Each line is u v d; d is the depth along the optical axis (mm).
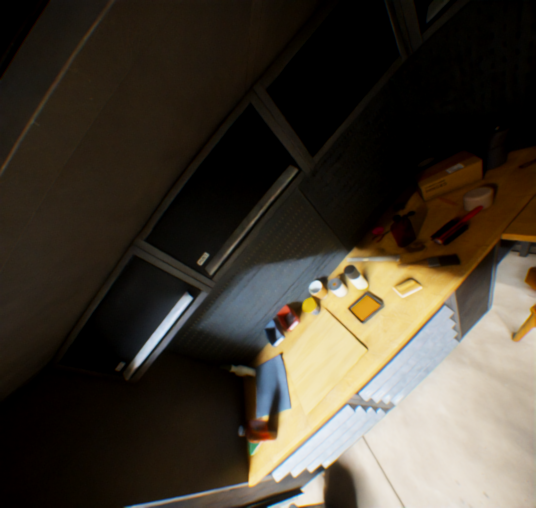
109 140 183
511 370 696
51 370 468
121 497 376
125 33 126
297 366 742
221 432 662
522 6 362
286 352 865
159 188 365
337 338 679
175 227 452
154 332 548
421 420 814
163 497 420
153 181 324
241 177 461
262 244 763
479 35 437
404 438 818
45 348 383
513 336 730
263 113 418
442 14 377
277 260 823
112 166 212
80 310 422
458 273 498
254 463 608
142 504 388
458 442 688
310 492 952
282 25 304
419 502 663
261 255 782
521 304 787
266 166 472
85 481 360
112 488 378
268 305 913
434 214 688
